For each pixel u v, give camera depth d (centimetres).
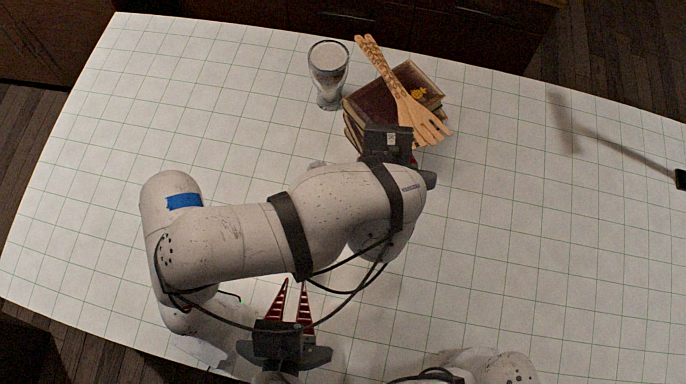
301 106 111.4
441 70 115.8
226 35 119.8
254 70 115.4
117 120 110.1
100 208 101.4
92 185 103.5
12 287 93.7
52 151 106.9
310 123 109.7
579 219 101.2
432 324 92.7
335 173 48.4
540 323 92.5
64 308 92.5
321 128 109.2
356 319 93.0
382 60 94.0
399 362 89.8
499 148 107.7
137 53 117.9
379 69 93.3
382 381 88.4
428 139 88.2
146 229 51.5
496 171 105.4
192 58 117.0
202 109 111.1
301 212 46.7
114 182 103.8
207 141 107.8
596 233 99.9
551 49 208.0
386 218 52.7
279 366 57.8
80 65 167.3
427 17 130.8
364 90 94.3
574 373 88.4
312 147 107.3
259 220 46.1
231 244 43.8
